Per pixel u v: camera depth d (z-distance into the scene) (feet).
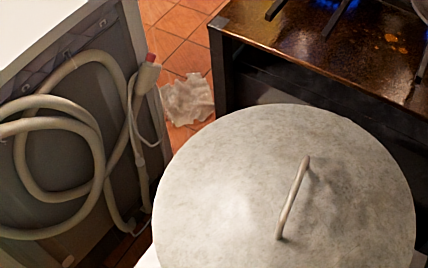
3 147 2.435
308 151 1.578
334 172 1.506
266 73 2.780
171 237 1.479
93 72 2.822
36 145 2.685
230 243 1.398
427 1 1.980
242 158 1.594
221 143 1.682
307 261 1.323
